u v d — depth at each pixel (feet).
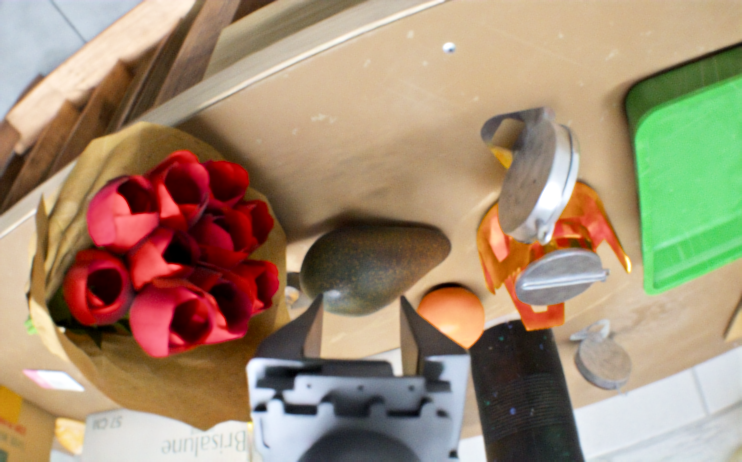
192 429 1.892
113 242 0.705
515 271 1.037
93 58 2.959
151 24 2.846
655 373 2.334
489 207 1.195
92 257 0.682
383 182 1.107
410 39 0.833
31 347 1.651
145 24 2.837
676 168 1.099
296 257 1.294
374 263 1.062
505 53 0.861
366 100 0.933
